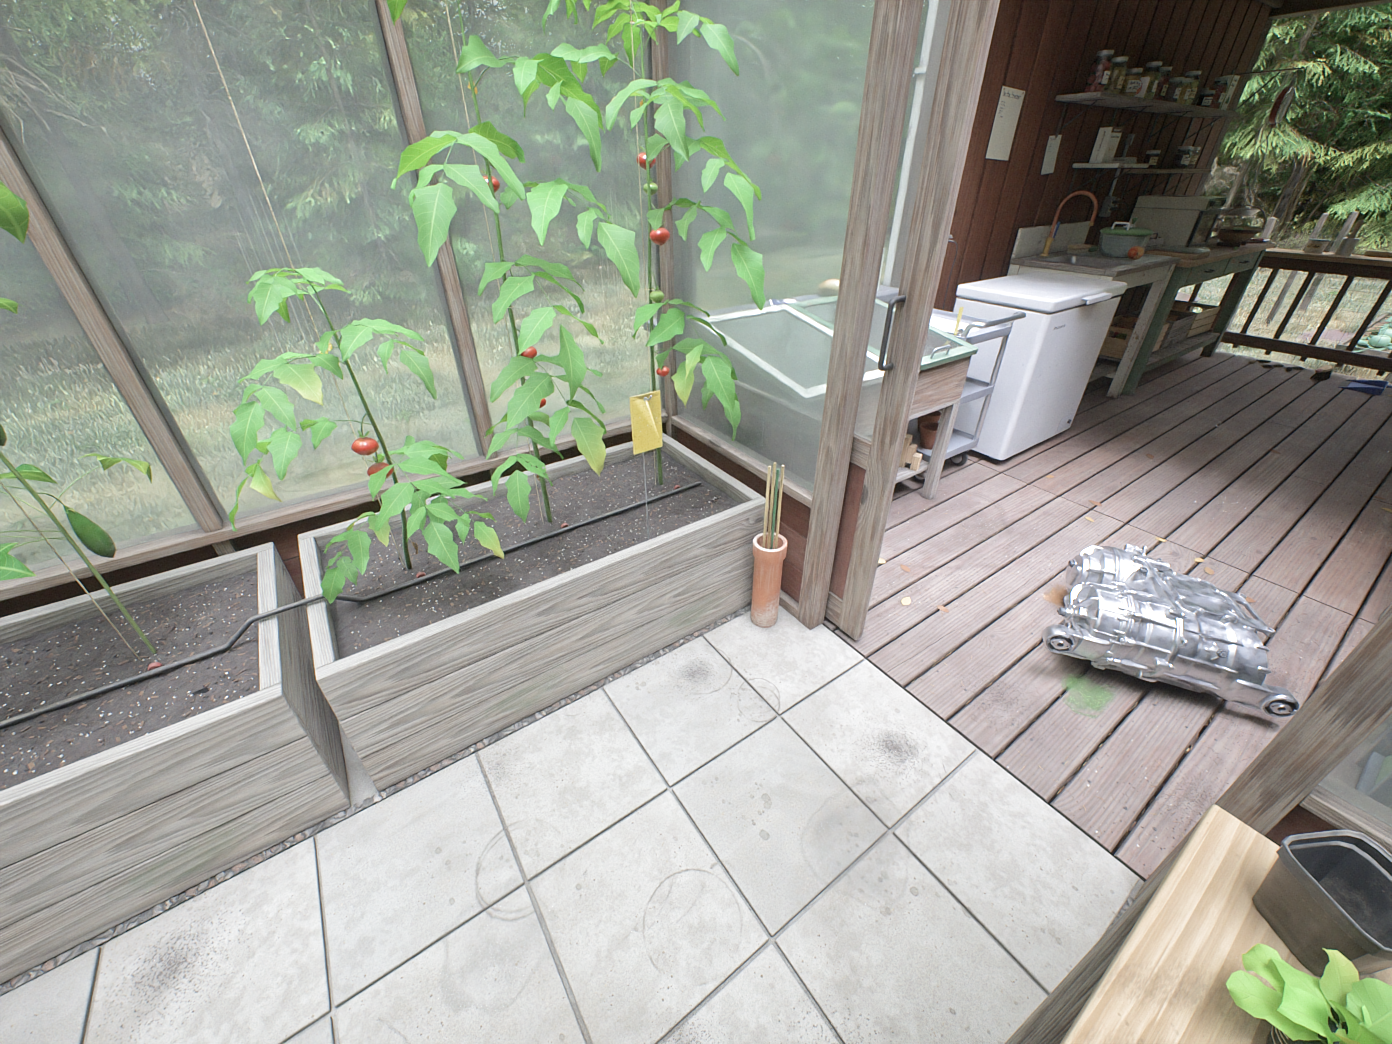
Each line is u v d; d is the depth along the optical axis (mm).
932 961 1079
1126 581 1746
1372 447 3070
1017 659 1752
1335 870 456
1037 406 2798
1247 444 3103
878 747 1477
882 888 1188
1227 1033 399
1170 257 3268
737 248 1316
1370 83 14226
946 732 1517
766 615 1829
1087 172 3349
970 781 1395
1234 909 465
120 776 1010
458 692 1377
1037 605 1963
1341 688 797
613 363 7423
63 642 1314
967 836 1280
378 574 1518
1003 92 2616
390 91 1347
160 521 4029
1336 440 3149
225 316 8619
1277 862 443
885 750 1470
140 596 1418
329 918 1141
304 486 4527
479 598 1436
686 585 1710
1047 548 2256
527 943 1104
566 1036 986
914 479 2757
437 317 9403
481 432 1805
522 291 1146
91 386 6300
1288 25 13960
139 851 1090
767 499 1632
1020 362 2608
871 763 1438
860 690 1639
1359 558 2197
